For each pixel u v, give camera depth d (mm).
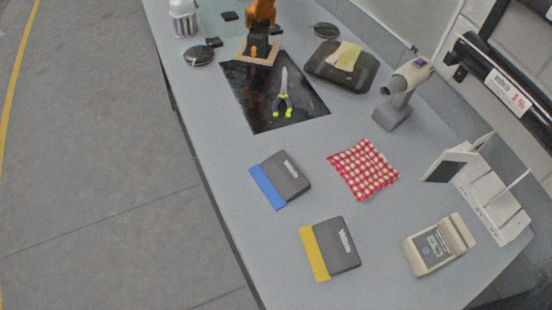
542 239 666
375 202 704
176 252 1462
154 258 1429
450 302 572
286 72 946
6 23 2700
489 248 652
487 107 731
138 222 1529
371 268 610
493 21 600
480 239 665
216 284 1393
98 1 2947
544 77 547
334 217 639
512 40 589
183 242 1497
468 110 796
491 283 885
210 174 707
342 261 585
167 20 1093
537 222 672
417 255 583
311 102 876
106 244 1434
